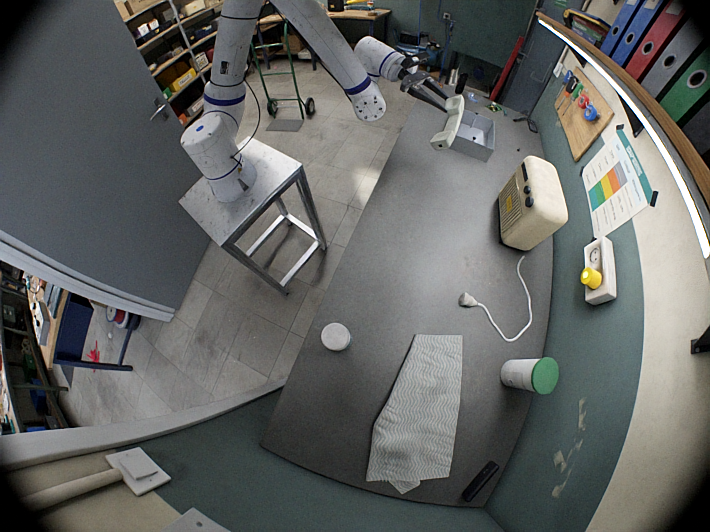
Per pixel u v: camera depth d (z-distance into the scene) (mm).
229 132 639
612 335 296
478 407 490
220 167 662
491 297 598
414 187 736
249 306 1452
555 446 302
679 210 143
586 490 141
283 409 503
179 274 1381
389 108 2184
